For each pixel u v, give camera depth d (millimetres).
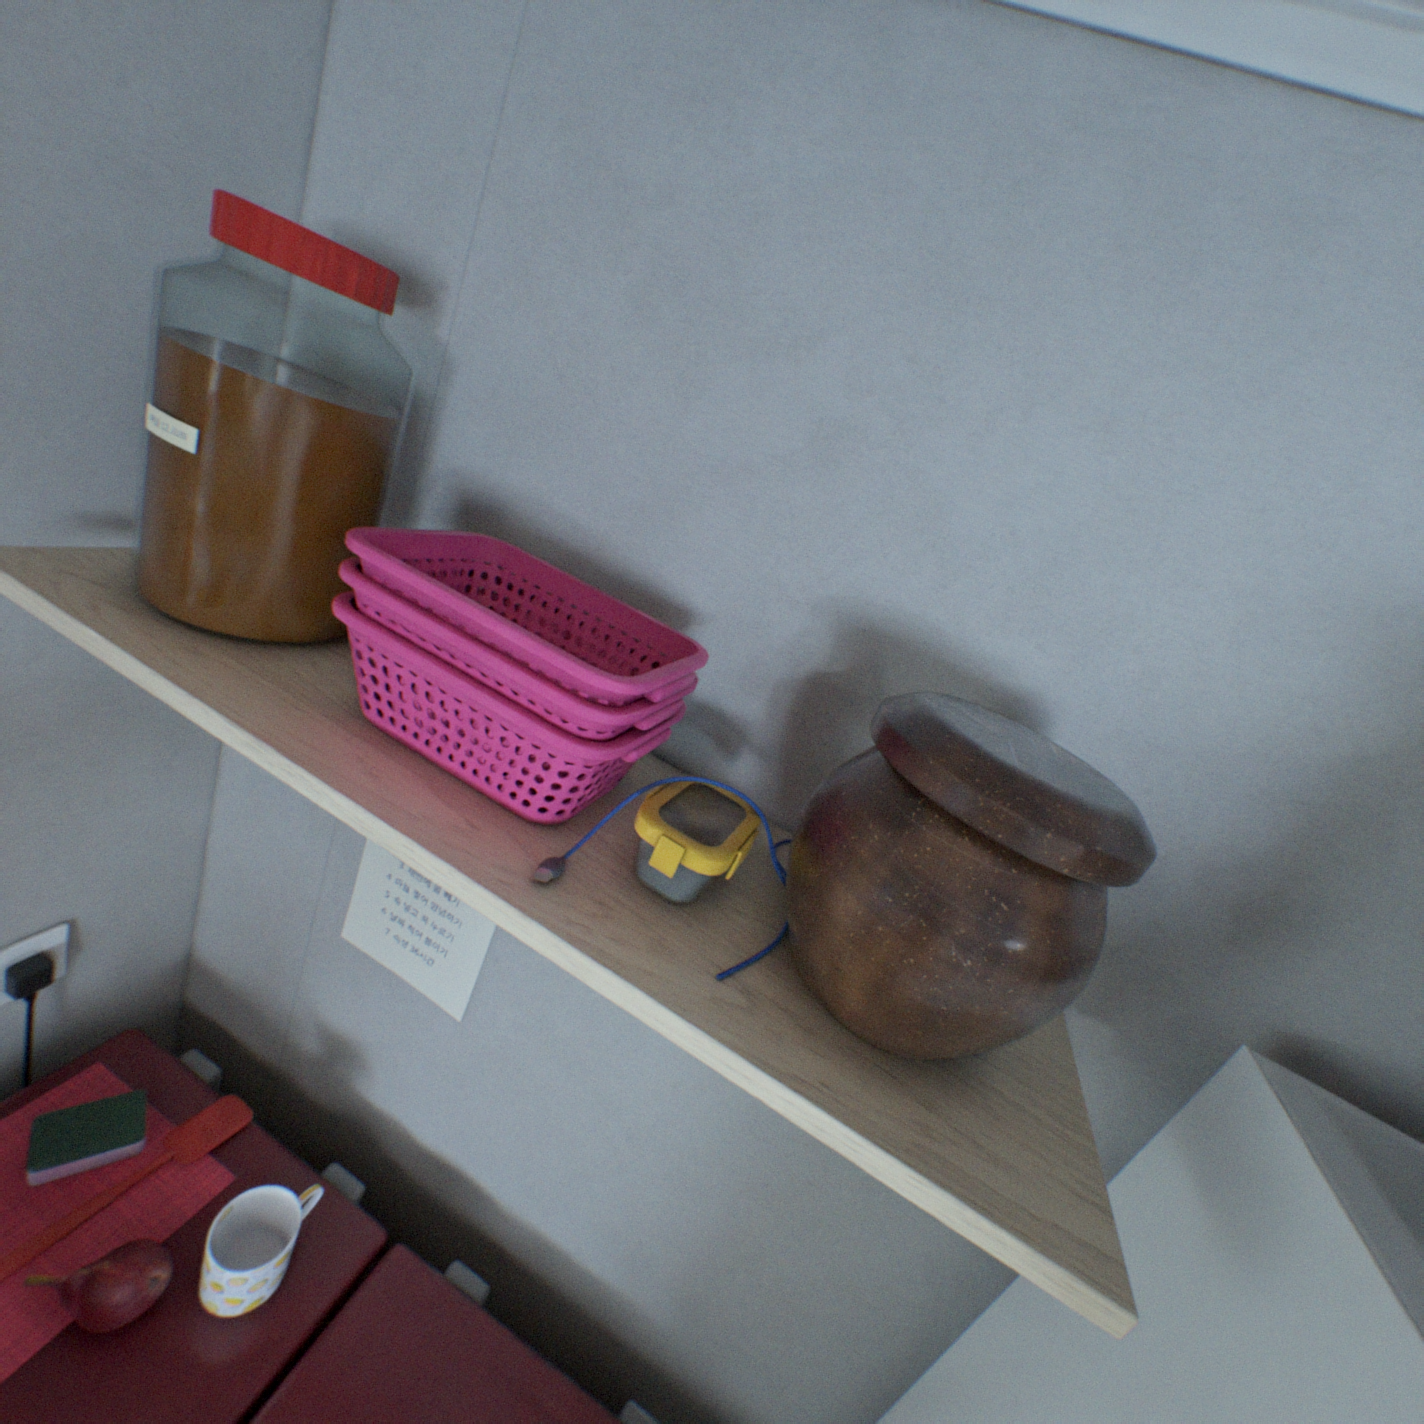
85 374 556
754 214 510
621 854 480
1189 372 444
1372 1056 499
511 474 629
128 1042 855
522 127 554
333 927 862
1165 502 465
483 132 565
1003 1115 402
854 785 402
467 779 472
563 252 566
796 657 577
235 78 550
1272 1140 418
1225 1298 394
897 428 511
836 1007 404
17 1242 661
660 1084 738
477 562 567
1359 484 428
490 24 544
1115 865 331
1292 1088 448
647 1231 796
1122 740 507
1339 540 438
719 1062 365
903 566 531
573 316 575
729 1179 735
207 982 985
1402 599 434
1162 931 528
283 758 427
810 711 584
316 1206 784
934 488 511
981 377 485
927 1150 356
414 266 615
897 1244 680
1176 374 447
